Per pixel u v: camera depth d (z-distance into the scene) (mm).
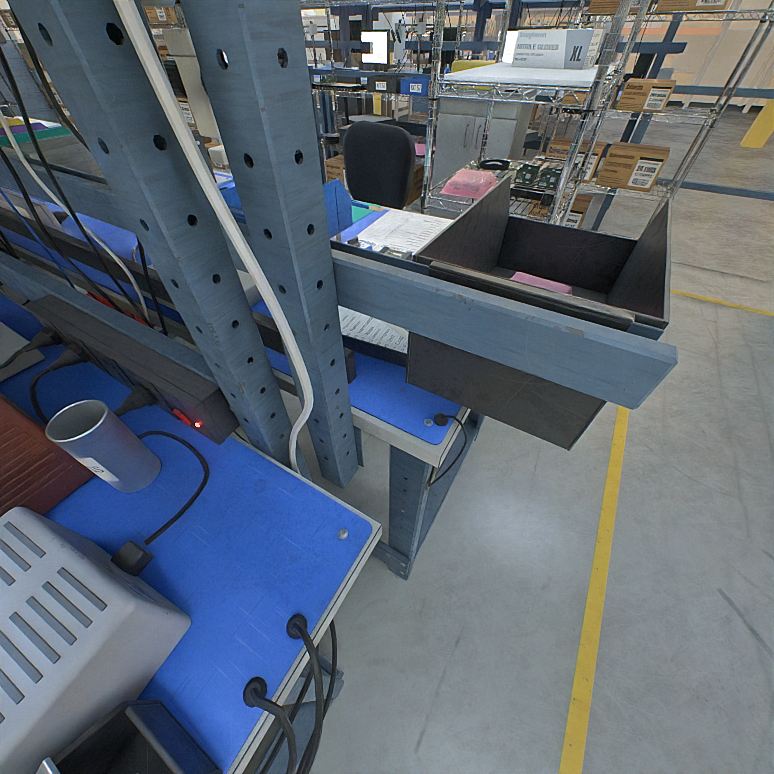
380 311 331
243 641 344
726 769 857
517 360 284
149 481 460
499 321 269
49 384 597
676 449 1502
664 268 301
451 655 1016
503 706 939
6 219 768
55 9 169
